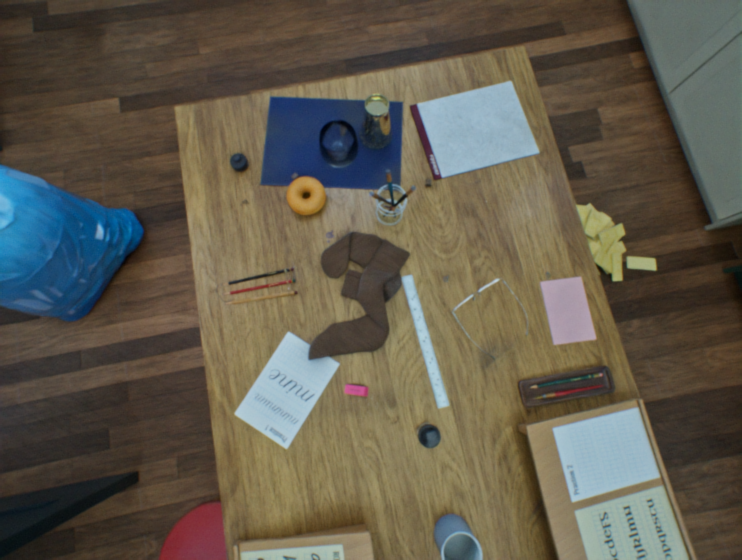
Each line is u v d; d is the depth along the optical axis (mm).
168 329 1663
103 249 1523
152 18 1969
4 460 1562
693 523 1521
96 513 1523
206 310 917
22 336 1657
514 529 826
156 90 1890
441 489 841
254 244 949
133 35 1949
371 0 1994
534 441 786
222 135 1007
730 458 1567
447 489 841
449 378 887
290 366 891
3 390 1614
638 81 1902
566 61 1925
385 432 864
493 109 1016
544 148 1000
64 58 1921
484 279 933
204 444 1572
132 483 1497
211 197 973
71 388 1615
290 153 994
